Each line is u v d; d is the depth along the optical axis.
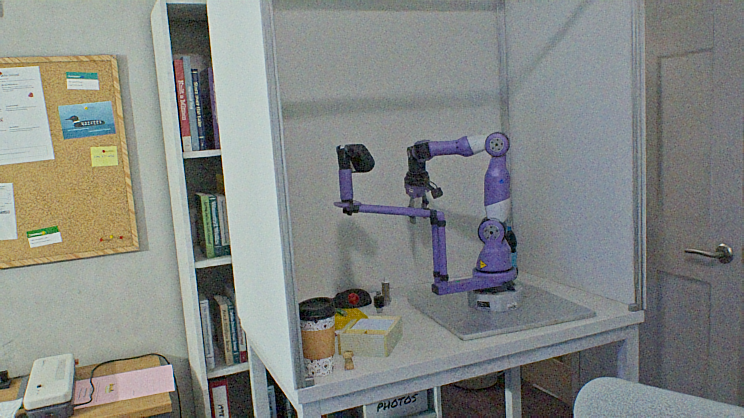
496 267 1.675
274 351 1.419
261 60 1.211
